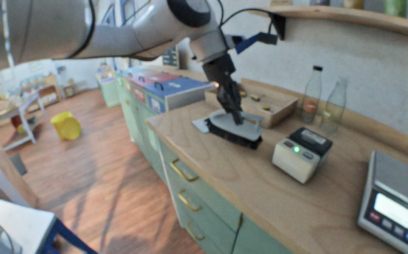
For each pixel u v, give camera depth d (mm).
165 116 636
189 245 983
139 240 991
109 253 873
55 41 100
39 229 262
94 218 1100
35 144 2050
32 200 1045
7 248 166
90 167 1639
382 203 203
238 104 417
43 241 247
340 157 389
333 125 524
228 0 752
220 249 605
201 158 416
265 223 265
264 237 321
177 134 518
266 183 336
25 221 267
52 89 4148
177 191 742
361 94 467
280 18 556
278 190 317
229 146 457
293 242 221
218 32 309
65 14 90
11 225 240
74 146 2006
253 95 741
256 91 776
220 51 320
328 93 576
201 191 502
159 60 1660
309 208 270
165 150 640
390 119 398
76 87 4711
